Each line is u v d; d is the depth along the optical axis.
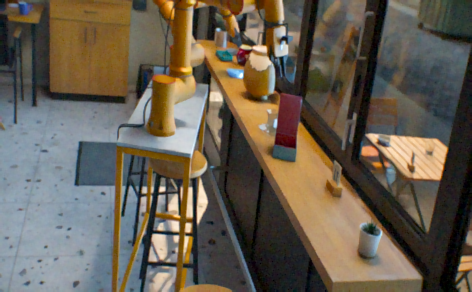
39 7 5.459
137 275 3.291
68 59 5.439
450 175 1.513
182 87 2.541
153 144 2.404
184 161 2.392
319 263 1.623
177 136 2.521
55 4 5.248
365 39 2.017
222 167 4.028
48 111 5.287
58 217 3.711
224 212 3.454
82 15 5.341
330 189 2.010
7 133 4.730
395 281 1.587
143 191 4.195
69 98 5.613
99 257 3.390
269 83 2.763
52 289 3.070
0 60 4.788
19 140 4.646
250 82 2.771
